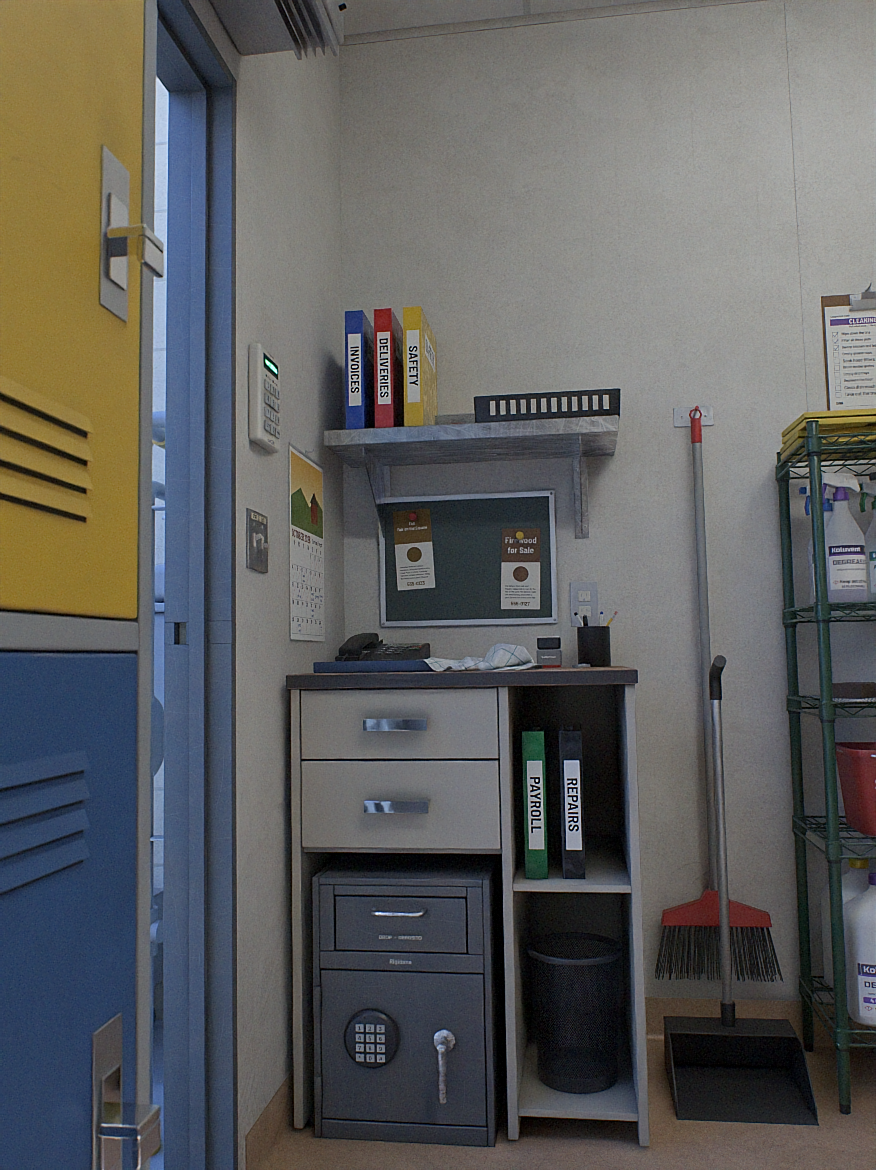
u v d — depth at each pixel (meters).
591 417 2.222
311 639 2.217
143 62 0.710
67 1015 0.564
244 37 1.782
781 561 2.405
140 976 0.658
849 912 2.030
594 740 2.404
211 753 1.695
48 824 0.549
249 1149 1.713
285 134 2.141
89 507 0.607
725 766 2.386
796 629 2.387
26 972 0.524
